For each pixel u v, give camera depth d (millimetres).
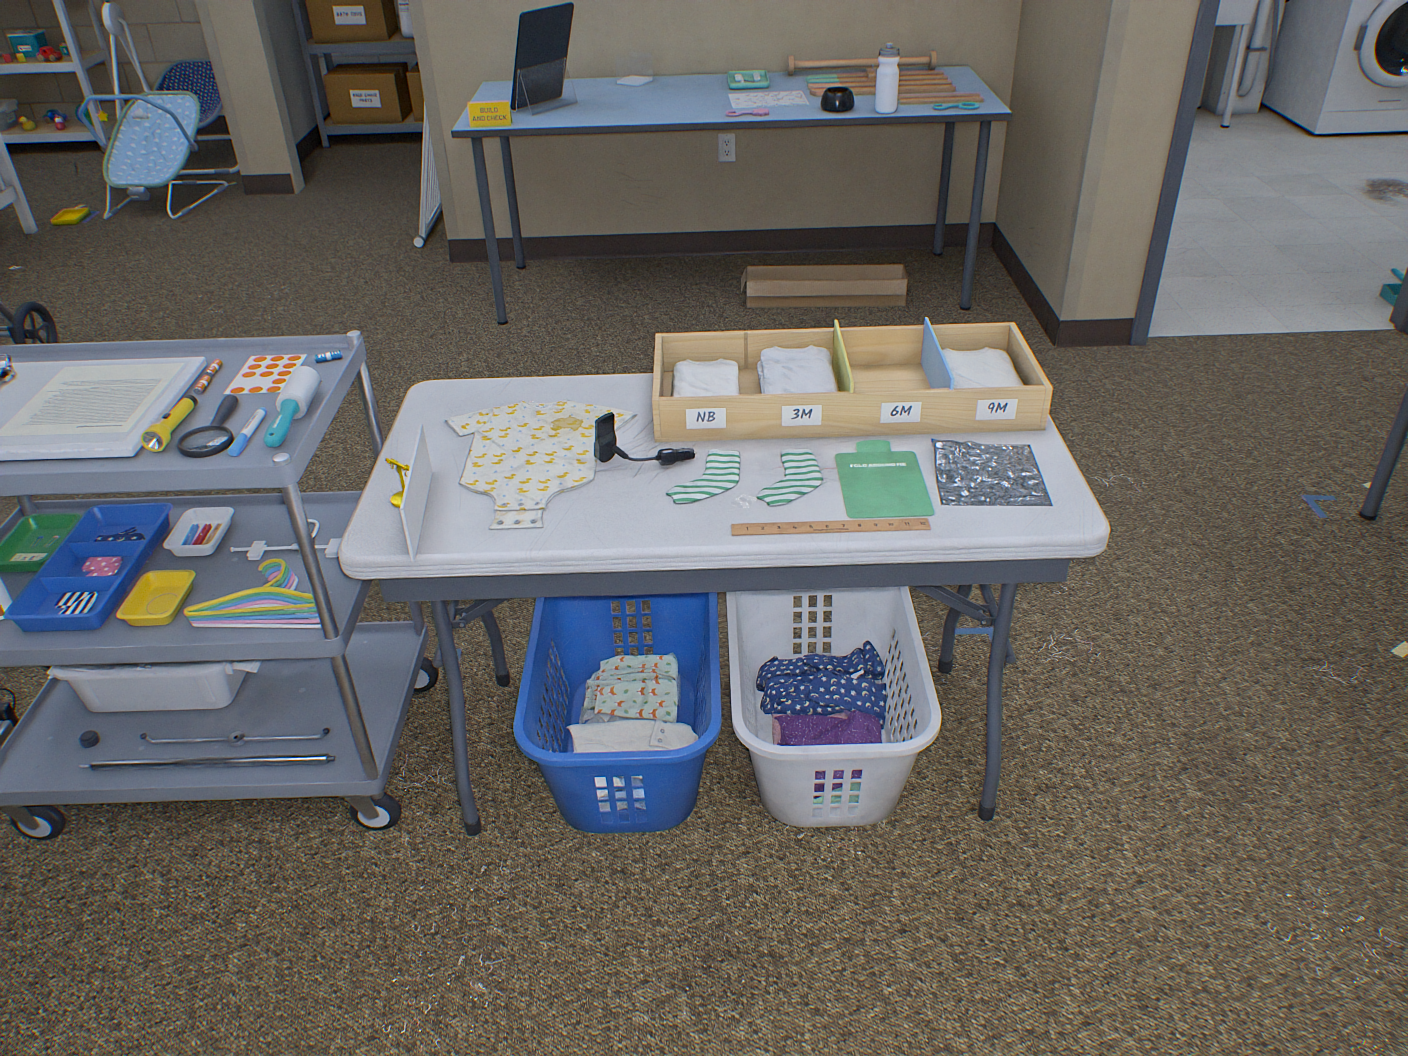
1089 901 2028
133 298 4522
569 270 4640
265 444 1792
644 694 2387
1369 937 1951
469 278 4598
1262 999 1861
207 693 2260
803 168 4544
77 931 2036
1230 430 3406
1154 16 3305
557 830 2198
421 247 4914
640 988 1910
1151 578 2811
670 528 1756
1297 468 3218
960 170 4557
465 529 1770
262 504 2288
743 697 2169
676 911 2036
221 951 1993
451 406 2114
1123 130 3494
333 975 1947
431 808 2254
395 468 1831
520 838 2185
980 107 3788
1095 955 1937
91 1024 1883
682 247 4725
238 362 2046
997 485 1832
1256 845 2121
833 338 2163
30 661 1908
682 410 1944
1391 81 5686
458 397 2143
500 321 4191
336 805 2268
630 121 3766
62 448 1760
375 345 4086
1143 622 2671
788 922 2010
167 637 1943
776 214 4651
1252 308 4137
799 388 1982
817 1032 1835
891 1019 1850
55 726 2266
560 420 2048
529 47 3779
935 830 2172
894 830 2175
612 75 4329
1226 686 2481
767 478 1870
